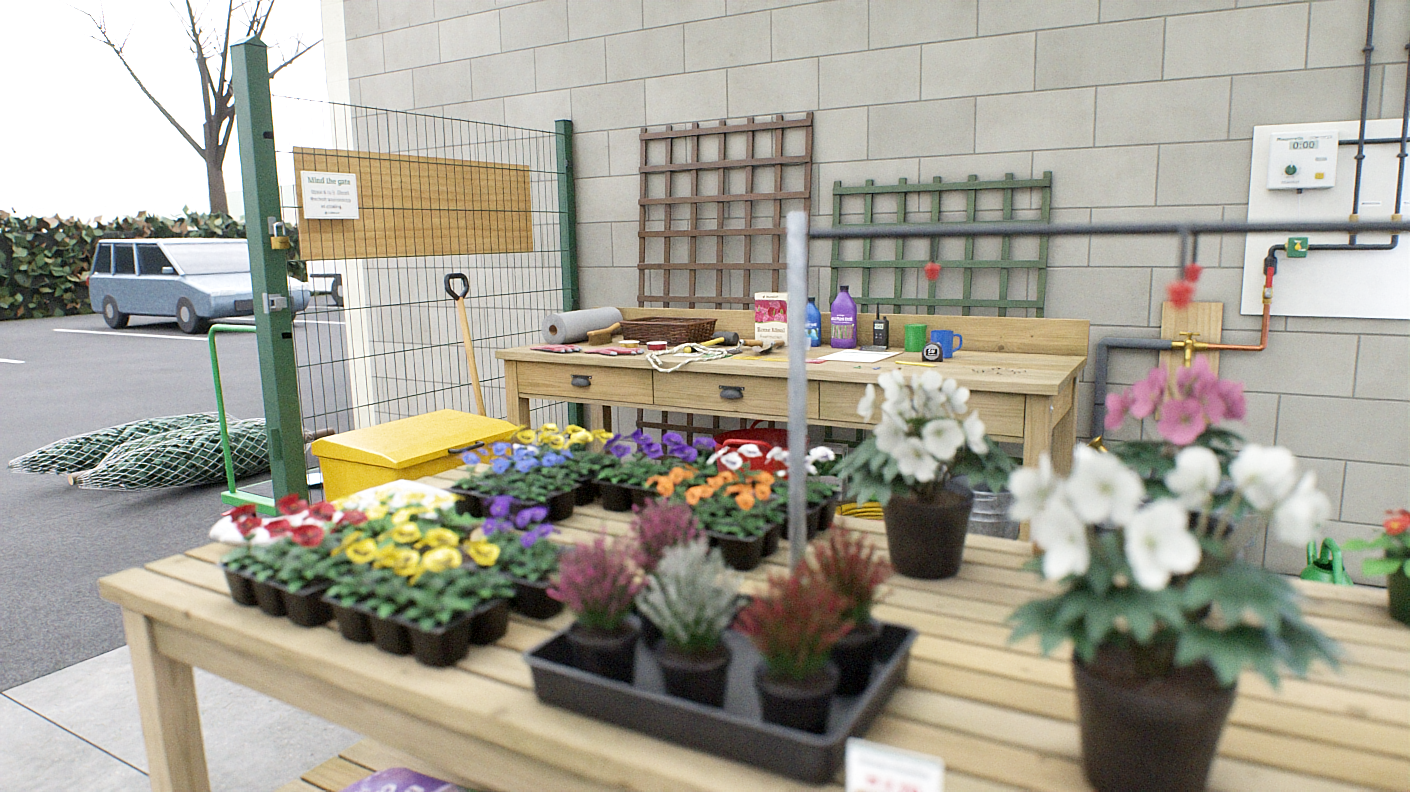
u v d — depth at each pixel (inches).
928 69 141.66
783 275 160.13
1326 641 30.36
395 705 43.67
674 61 164.13
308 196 126.64
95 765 85.31
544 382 141.99
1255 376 125.69
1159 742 31.10
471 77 188.87
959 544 55.02
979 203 141.12
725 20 157.74
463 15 187.30
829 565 41.88
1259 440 126.70
